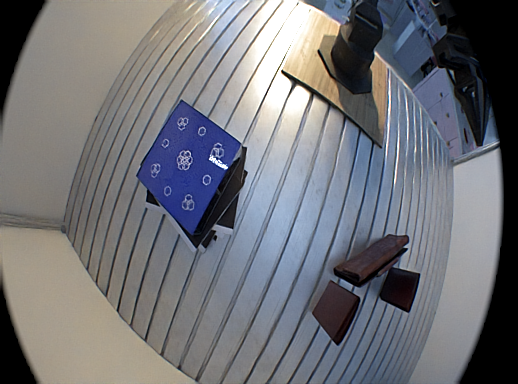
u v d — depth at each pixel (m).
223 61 0.393
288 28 0.413
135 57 0.404
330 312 0.269
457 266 0.264
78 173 0.359
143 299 0.325
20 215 0.146
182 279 0.333
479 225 0.180
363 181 0.360
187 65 0.393
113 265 0.340
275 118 0.374
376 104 0.378
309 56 0.389
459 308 0.191
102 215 0.345
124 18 0.298
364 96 0.379
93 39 0.239
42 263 0.179
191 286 0.331
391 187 0.359
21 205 0.149
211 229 0.322
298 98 0.381
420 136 0.383
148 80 0.389
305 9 0.431
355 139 0.372
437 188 0.362
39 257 0.177
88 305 0.249
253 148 0.365
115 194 0.352
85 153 0.366
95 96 0.343
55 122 0.226
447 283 0.294
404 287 0.254
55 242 0.266
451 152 0.553
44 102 0.166
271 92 0.382
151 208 0.319
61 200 0.317
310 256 0.340
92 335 0.201
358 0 1.619
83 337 0.176
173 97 0.381
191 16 0.422
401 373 0.285
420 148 0.377
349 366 0.304
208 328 0.321
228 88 0.382
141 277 0.331
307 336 0.319
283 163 0.362
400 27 1.417
